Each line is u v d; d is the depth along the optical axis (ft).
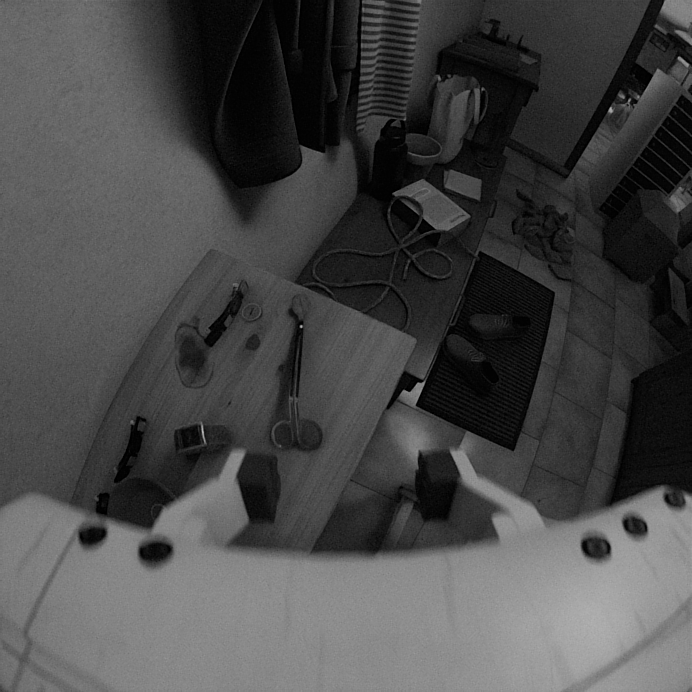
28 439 0.719
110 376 1.130
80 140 0.516
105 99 0.498
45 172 0.466
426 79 2.849
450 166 3.147
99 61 0.380
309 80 0.919
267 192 1.651
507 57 2.482
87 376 0.988
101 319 0.970
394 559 0.171
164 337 1.220
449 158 3.035
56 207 0.569
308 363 1.203
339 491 1.058
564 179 5.591
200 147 1.008
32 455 0.746
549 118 4.544
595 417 3.809
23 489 0.697
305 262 2.707
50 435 0.838
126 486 0.940
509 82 2.566
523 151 5.670
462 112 2.400
